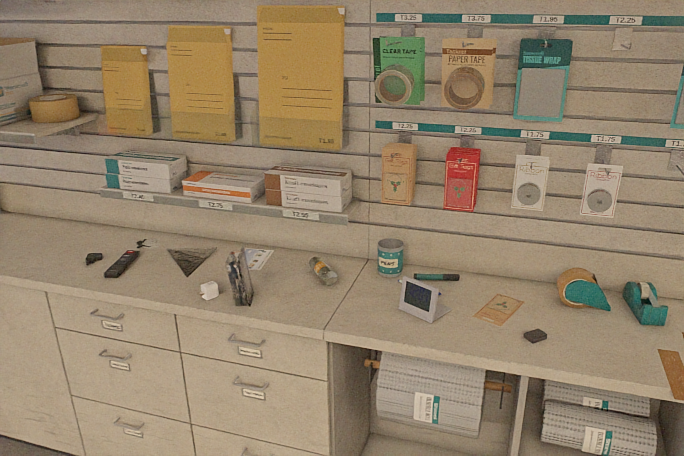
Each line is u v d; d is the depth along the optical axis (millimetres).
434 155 1773
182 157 2016
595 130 1606
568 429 1697
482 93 1486
